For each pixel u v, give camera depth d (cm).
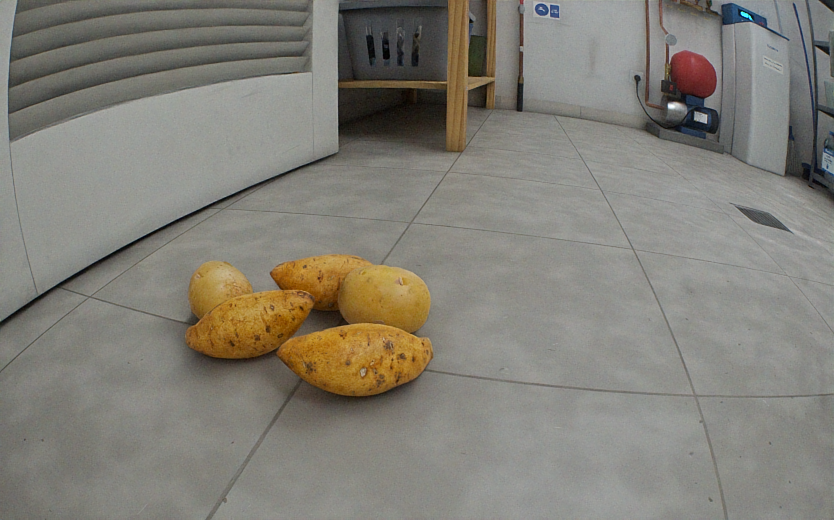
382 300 37.9
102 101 49.4
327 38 94.6
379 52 124.5
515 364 37.5
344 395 33.9
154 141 59.3
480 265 54.8
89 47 42.4
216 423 30.1
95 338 38.2
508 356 38.5
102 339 38.2
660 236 66.1
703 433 27.7
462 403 33.2
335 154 112.9
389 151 115.8
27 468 21.0
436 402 33.4
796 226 81.2
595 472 26.2
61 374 32.2
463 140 115.8
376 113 197.4
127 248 59.4
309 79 93.0
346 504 24.6
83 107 46.4
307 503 24.5
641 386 33.8
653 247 61.6
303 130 95.9
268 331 35.5
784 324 40.6
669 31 189.8
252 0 70.7
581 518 22.8
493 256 57.2
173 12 54.3
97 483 22.5
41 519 17.5
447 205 75.3
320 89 97.8
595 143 148.9
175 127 62.6
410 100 240.0
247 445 28.5
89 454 24.6
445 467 27.5
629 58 205.7
